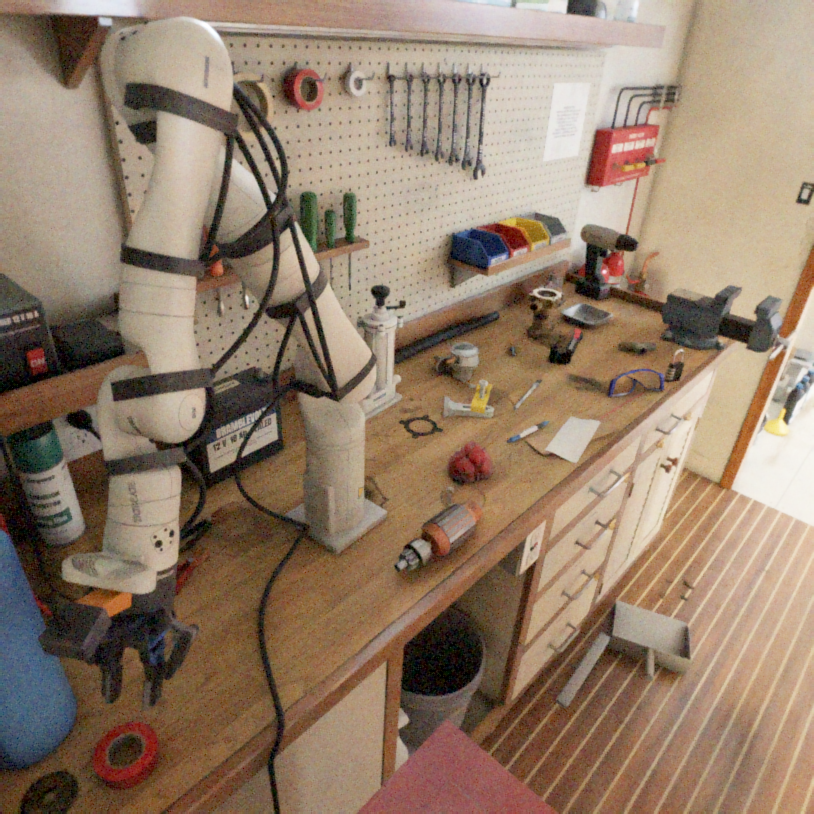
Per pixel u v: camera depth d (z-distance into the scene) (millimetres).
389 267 1438
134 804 651
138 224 564
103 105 881
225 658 810
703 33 2115
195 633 661
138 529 612
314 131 1138
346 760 991
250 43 982
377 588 926
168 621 650
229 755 703
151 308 577
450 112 1385
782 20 1953
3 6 614
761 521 2478
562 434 1298
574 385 1498
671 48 2099
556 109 1688
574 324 1818
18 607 603
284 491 1107
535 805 674
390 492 1119
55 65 818
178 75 529
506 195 1673
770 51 2005
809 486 2694
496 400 1418
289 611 881
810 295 2186
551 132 1713
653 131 2109
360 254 1352
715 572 2224
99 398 607
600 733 1683
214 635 840
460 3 1069
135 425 598
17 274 885
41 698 655
